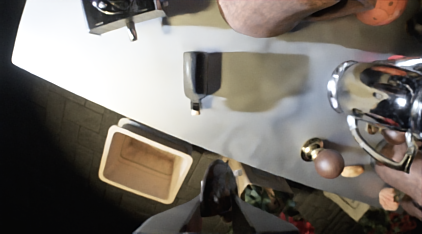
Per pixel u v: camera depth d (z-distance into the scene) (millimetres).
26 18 204
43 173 810
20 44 215
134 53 261
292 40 292
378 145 409
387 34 315
